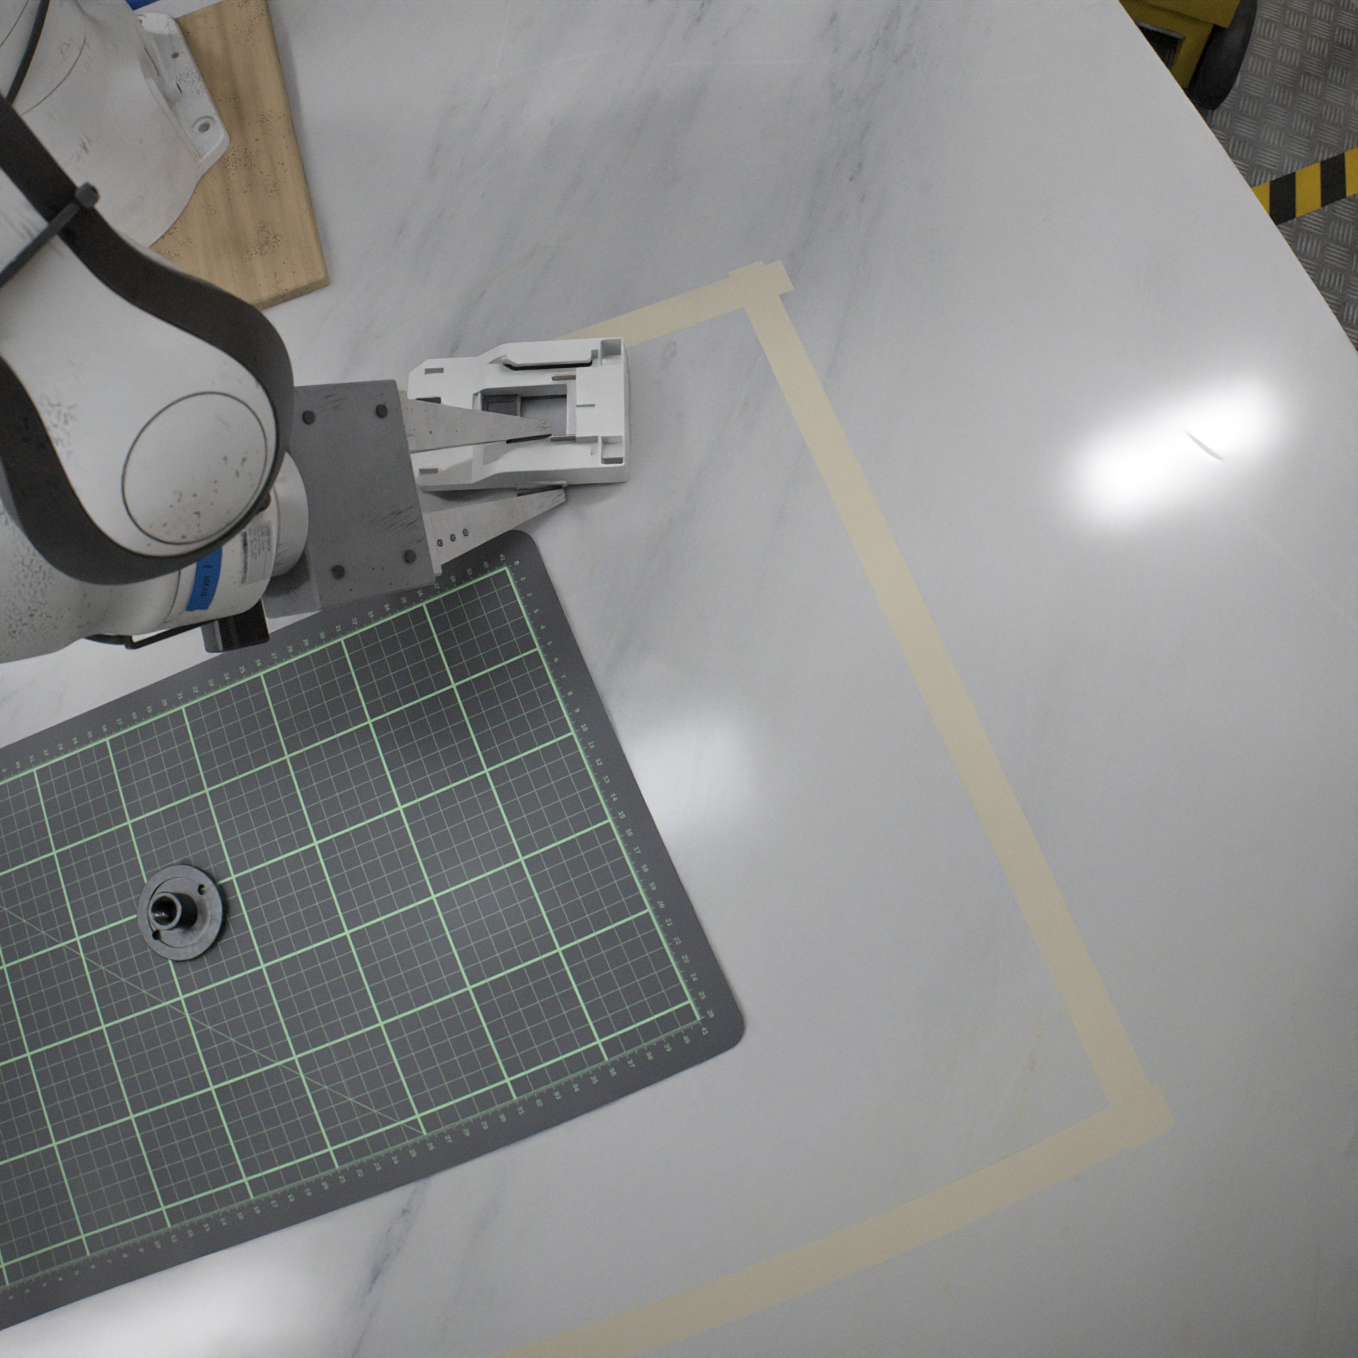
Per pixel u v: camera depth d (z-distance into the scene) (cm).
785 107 80.9
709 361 72.5
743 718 63.1
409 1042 55.3
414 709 63.0
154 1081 53.8
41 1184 51.0
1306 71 183.3
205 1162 52.1
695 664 64.4
